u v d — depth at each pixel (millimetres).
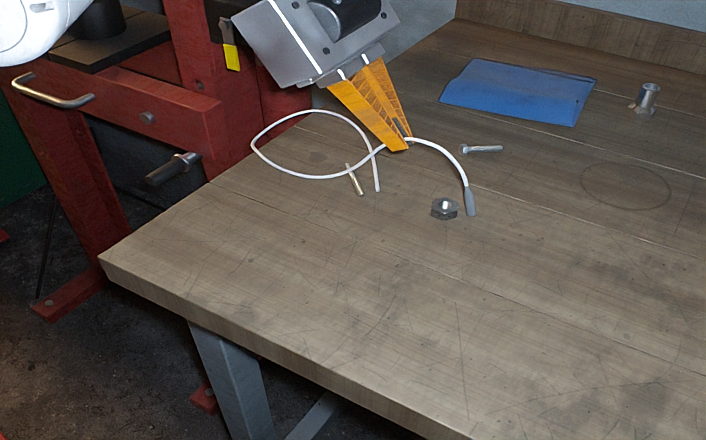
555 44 890
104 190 1517
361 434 1324
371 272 535
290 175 640
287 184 629
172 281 523
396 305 506
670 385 452
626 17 832
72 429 1318
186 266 537
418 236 571
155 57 1063
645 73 827
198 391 1356
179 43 833
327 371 463
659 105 763
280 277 529
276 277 528
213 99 867
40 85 1021
